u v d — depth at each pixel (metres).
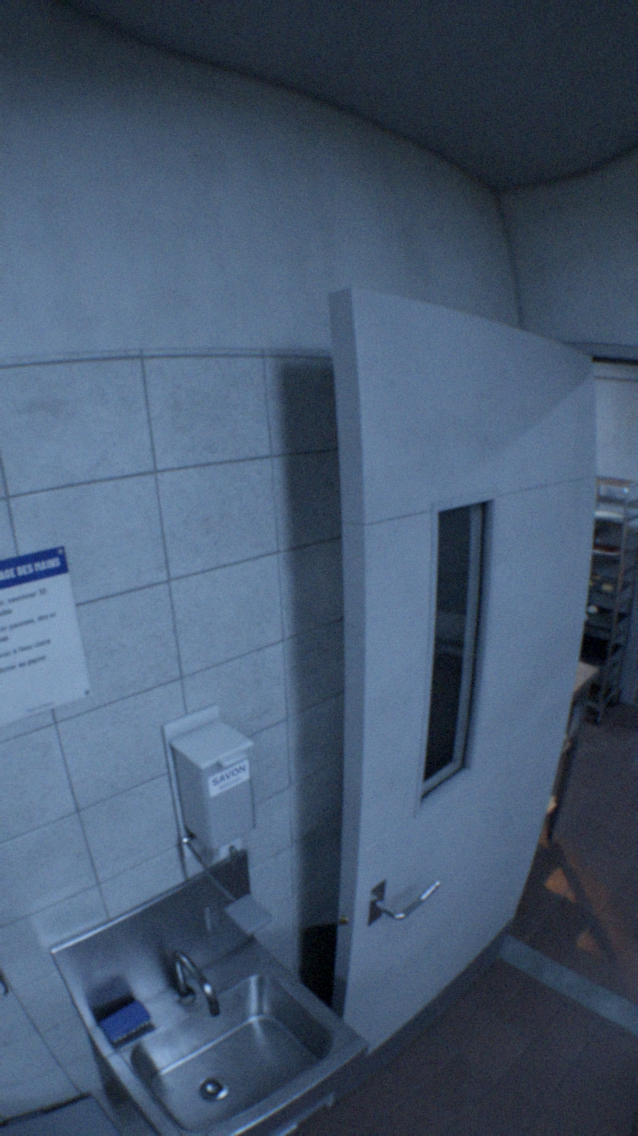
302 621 0.940
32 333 0.581
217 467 0.770
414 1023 1.400
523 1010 1.473
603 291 0.903
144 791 0.841
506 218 1.022
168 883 0.921
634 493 2.813
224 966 1.022
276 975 0.987
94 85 0.487
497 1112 1.101
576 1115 1.016
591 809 2.378
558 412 0.936
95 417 0.653
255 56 0.535
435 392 0.700
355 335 0.597
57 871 0.786
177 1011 0.927
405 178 0.828
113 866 0.843
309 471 0.867
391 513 0.703
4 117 0.450
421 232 0.883
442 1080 1.303
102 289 0.610
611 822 2.251
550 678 1.186
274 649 0.919
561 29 0.515
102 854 0.825
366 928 0.975
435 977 1.341
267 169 0.675
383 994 1.150
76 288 0.592
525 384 0.839
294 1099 0.723
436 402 0.706
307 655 0.968
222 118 0.604
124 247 0.607
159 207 0.612
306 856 1.129
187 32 0.482
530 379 0.847
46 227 0.546
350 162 0.750
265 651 0.909
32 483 0.632
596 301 0.935
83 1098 0.962
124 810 0.828
